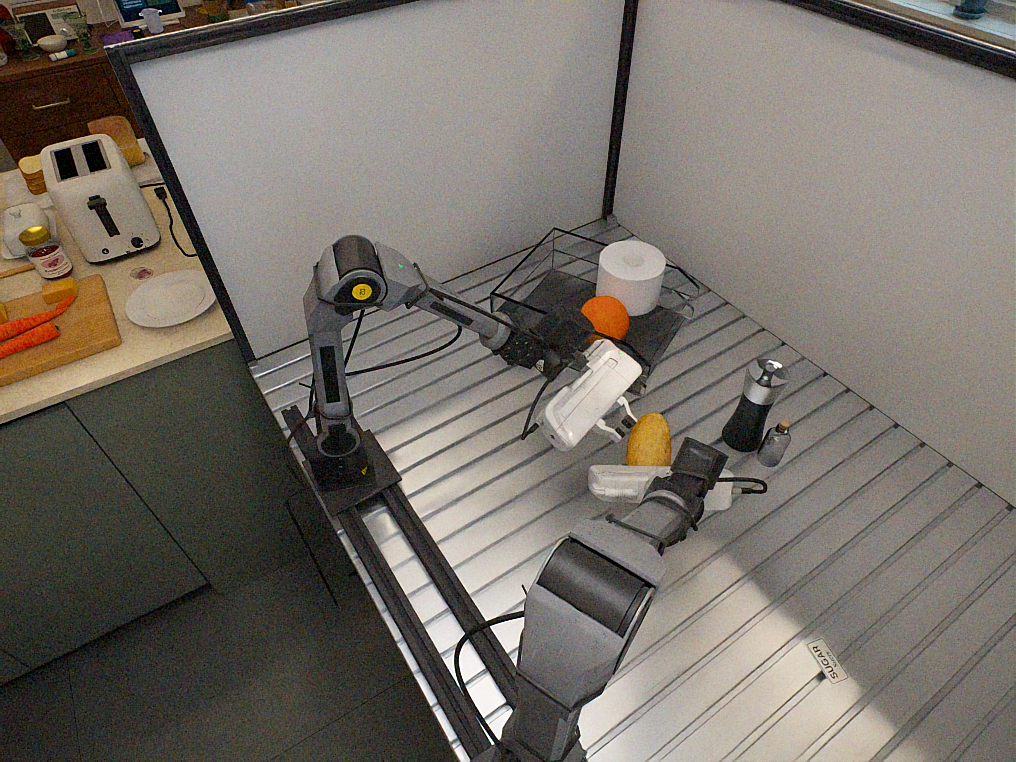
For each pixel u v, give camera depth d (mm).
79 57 2601
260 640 1798
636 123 1418
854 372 1205
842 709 846
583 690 481
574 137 1422
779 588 961
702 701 855
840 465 1125
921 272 1017
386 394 1238
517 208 1458
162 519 1563
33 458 1274
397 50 1079
